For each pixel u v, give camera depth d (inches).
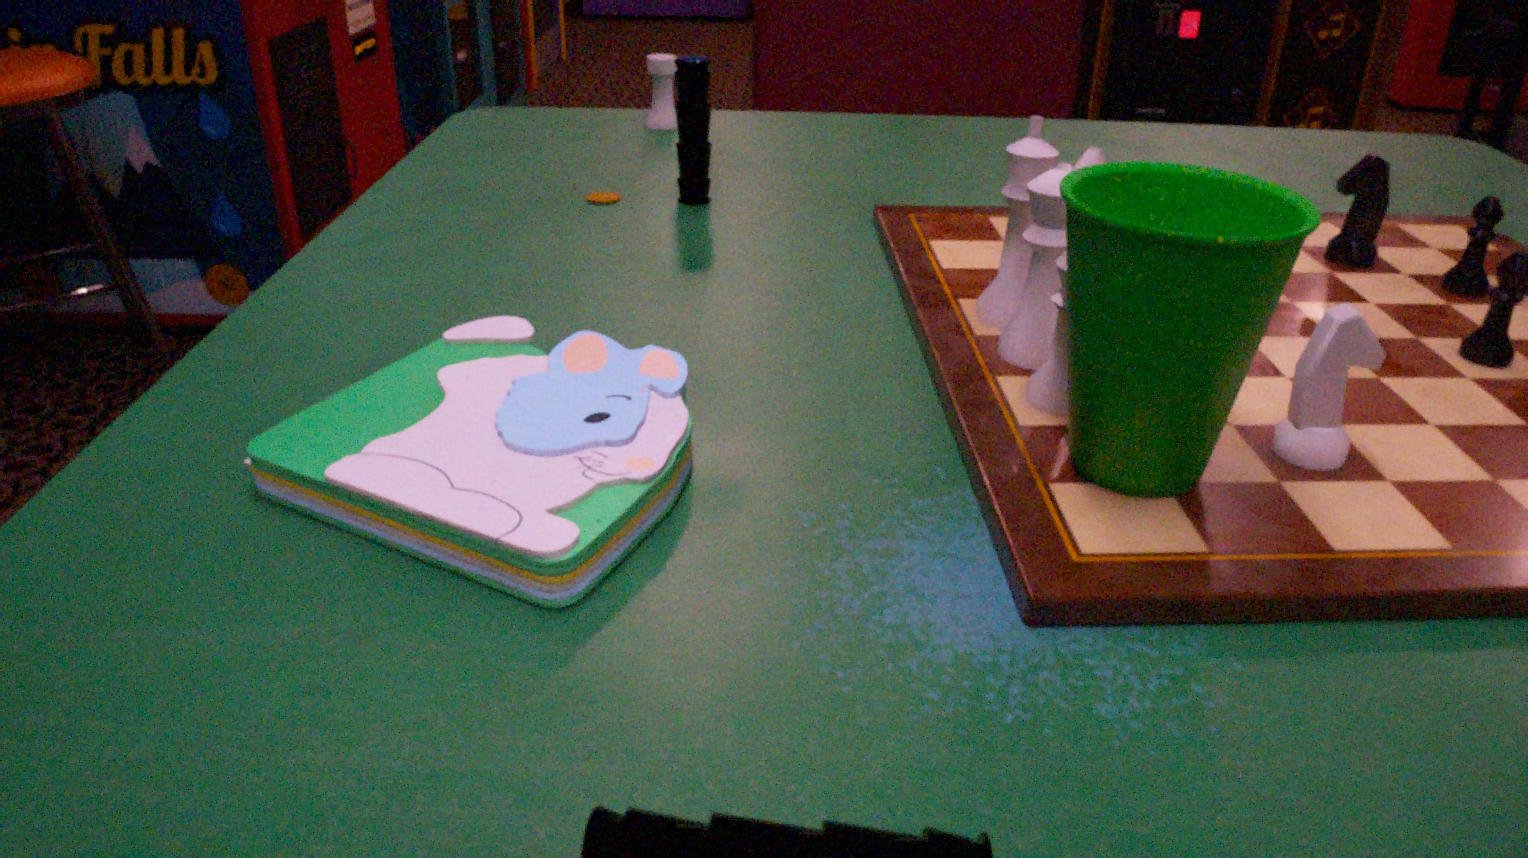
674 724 12.20
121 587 14.09
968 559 15.04
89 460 16.86
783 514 15.94
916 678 12.93
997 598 14.30
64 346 88.40
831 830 9.77
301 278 23.65
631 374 17.57
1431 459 16.70
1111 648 13.45
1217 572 14.06
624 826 9.71
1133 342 14.21
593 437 15.77
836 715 12.38
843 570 14.78
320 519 15.50
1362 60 85.90
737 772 11.60
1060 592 13.65
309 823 10.85
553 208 28.08
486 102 124.81
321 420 16.57
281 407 18.50
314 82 88.51
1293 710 12.51
